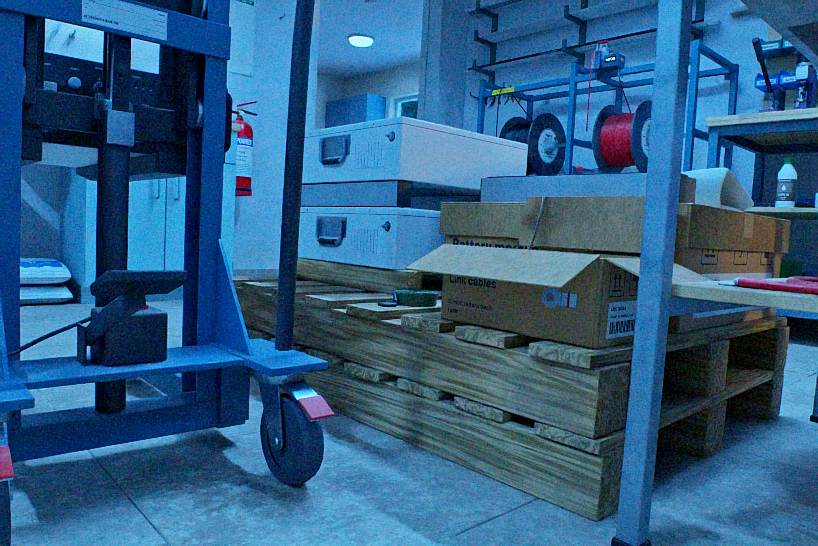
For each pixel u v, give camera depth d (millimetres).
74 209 2441
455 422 933
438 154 1359
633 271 749
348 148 1415
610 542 708
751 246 1119
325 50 7440
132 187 2422
